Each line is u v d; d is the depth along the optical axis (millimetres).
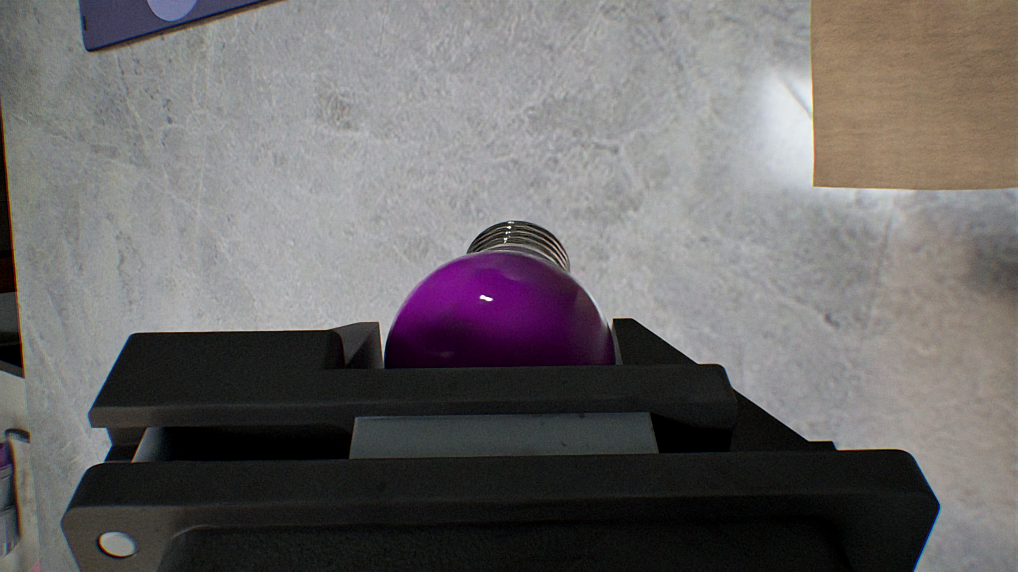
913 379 350
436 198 502
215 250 648
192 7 610
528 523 104
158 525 103
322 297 577
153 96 677
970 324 335
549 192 452
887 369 356
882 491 103
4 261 1621
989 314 330
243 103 606
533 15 445
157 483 104
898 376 354
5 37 827
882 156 339
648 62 408
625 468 107
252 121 602
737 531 103
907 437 355
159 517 103
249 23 591
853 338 363
